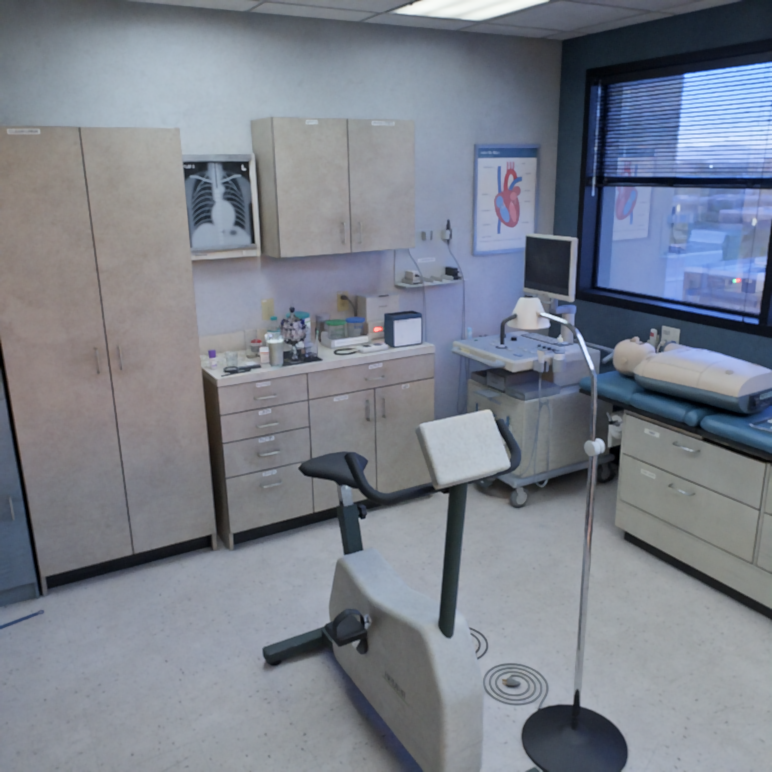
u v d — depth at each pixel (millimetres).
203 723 2512
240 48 3549
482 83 4267
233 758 2361
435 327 4514
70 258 2985
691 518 3264
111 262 3067
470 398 4303
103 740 2444
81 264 3011
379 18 3714
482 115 4319
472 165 4367
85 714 2563
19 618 3112
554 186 4715
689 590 3247
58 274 2977
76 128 2884
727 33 3541
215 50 3494
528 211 4653
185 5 3351
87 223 2986
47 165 2865
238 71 3570
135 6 3282
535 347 4021
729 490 3069
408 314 3955
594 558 3523
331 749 2391
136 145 3007
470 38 4158
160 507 3432
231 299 3826
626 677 2704
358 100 3913
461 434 1828
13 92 3129
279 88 3688
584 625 2263
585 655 2829
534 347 4021
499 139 4419
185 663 2819
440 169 4265
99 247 3030
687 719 2495
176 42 3401
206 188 3536
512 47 4310
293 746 2406
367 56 3879
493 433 1868
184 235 3190
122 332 3157
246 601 3217
